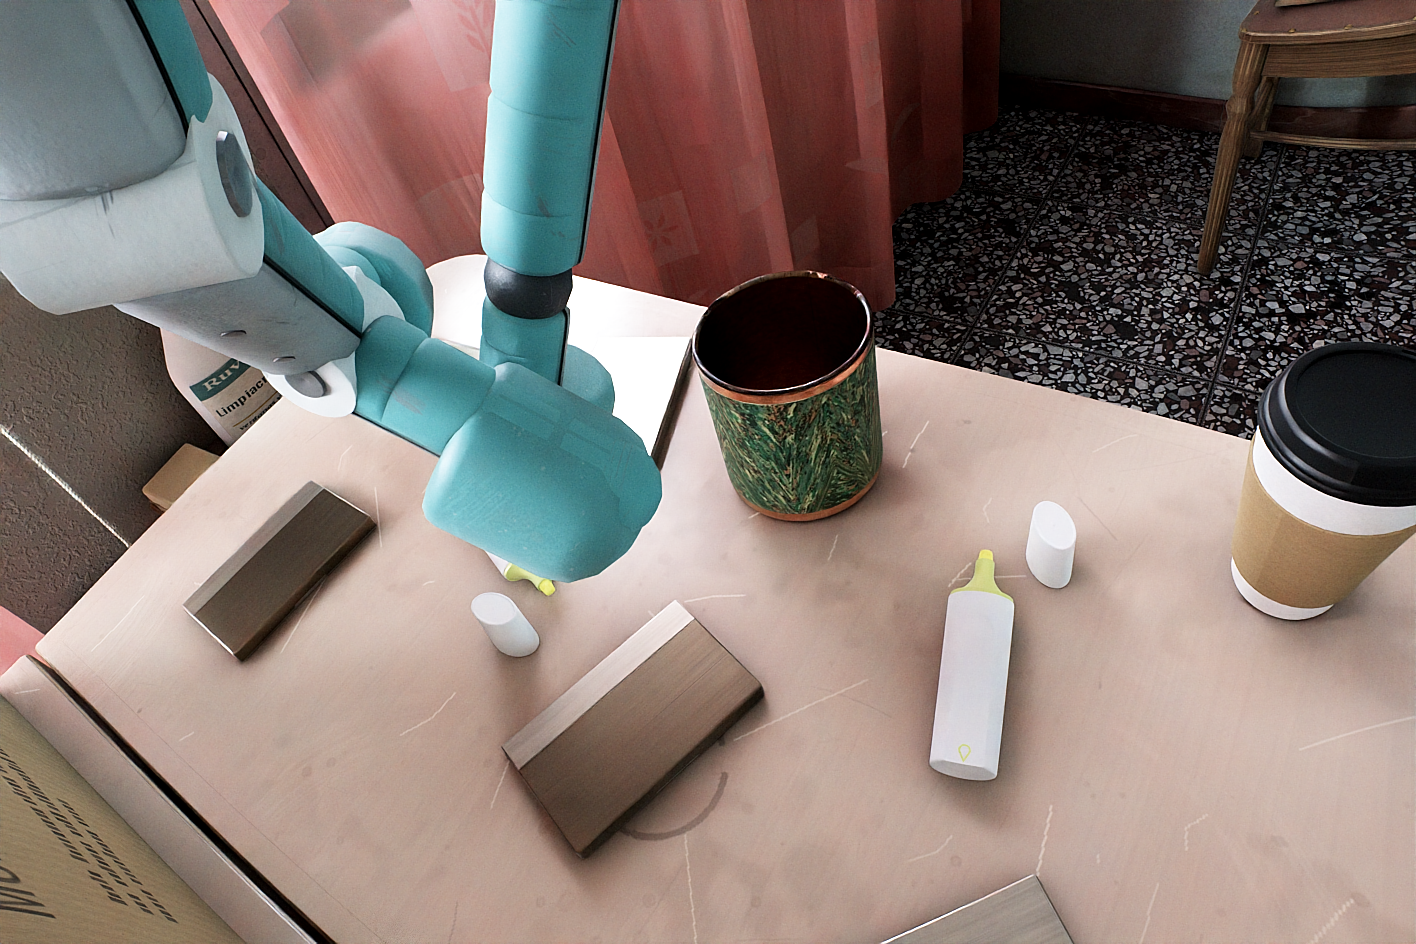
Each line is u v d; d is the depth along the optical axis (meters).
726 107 1.006
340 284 0.091
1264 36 1.161
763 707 0.372
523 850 0.356
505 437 0.103
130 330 0.741
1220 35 1.614
